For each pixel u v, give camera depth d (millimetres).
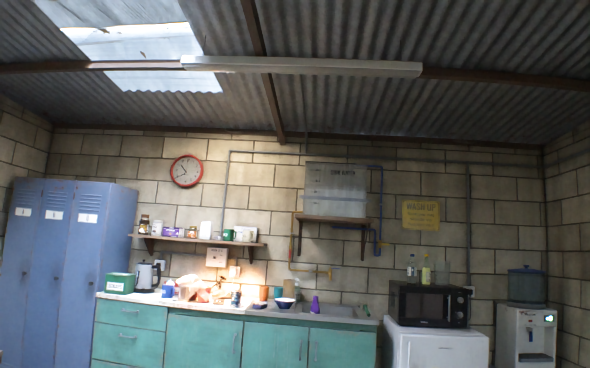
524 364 2163
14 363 2310
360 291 2666
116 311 2267
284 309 2311
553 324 2196
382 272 2681
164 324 2231
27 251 2465
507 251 2643
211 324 2213
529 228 2662
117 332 2240
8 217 2528
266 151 2903
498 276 2613
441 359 1980
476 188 2752
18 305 2392
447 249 2680
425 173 2802
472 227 2697
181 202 2893
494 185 2746
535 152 2771
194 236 2668
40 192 2546
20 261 2455
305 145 2881
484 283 2611
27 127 2785
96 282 2388
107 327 2250
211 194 2888
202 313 2249
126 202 2745
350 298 2661
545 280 2578
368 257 2709
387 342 2378
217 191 2890
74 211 2498
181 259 2804
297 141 2925
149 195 2923
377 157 2829
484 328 2548
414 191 2781
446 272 2648
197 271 2777
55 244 2460
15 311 2385
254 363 2151
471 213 2718
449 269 2650
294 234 2781
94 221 2472
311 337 2159
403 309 2231
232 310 2217
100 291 2426
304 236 2773
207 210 2865
